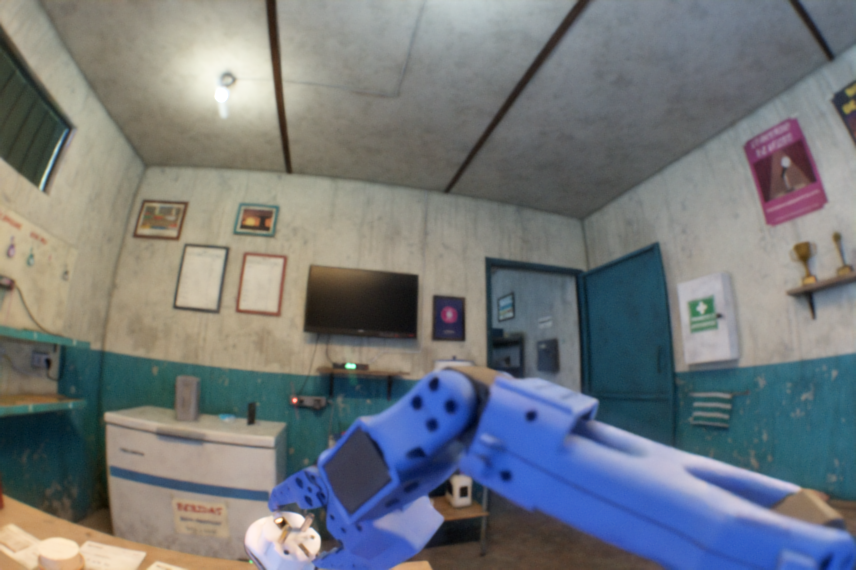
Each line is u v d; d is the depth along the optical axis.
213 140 1.921
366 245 2.423
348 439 0.124
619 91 1.486
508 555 1.709
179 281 1.988
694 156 1.824
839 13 0.535
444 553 1.770
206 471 1.329
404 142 2.072
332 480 0.124
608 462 0.079
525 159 2.200
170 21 1.007
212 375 1.933
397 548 0.129
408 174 2.446
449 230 2.629
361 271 2.254
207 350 1.960
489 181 2.508
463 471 0.104
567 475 0.083
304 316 2.088
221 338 2.005
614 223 2.622
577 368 2.793
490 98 1.663
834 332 0.932
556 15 1.114
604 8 1.032
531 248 2.801
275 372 2.056
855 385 0.780
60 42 0.848
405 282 2.319
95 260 1.614
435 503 1.961
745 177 1.462
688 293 1.757
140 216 1.984
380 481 0.110
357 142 2.066
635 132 1.782
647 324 2.093
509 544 1.856
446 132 1.967
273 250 2.233
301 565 0.158
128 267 1.900
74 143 1.222
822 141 0.954
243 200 2.249
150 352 1.835
